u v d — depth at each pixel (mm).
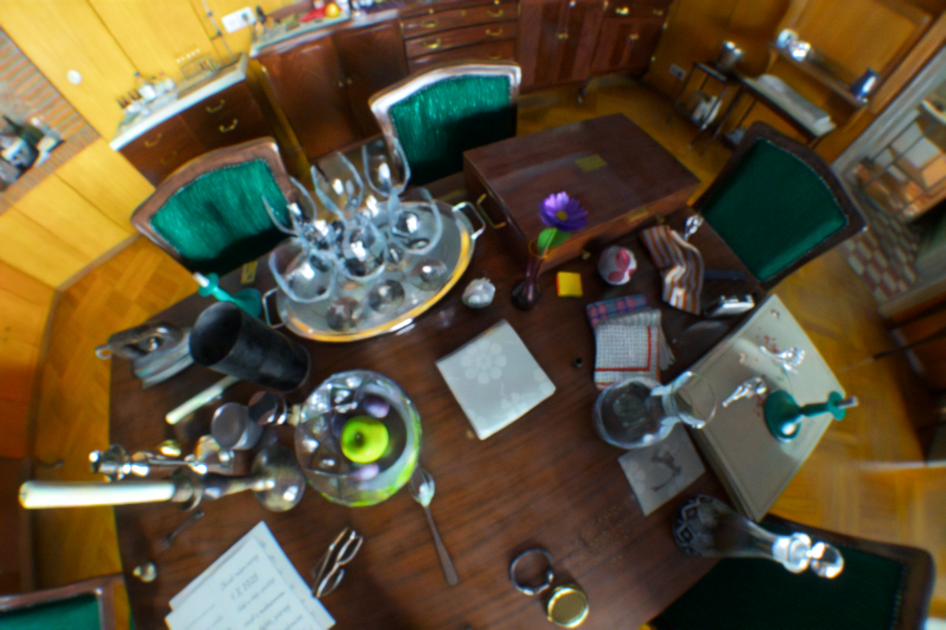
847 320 1304
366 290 596
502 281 603
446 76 690
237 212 661
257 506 414
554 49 1730
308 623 329
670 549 371
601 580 360
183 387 507
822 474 947
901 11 591
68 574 725
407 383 516
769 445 398
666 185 589
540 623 335
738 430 417
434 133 770
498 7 1361
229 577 351
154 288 1534
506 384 463
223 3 1055
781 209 664
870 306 1337
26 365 1136
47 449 1016
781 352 474
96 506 921
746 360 472
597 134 669
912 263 1501
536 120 2116
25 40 573
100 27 777
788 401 413
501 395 455
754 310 533
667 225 665
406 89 671
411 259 627
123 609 712
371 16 1151
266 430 475
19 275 1219
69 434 1077
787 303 1378
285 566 371
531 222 540
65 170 1110
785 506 915
